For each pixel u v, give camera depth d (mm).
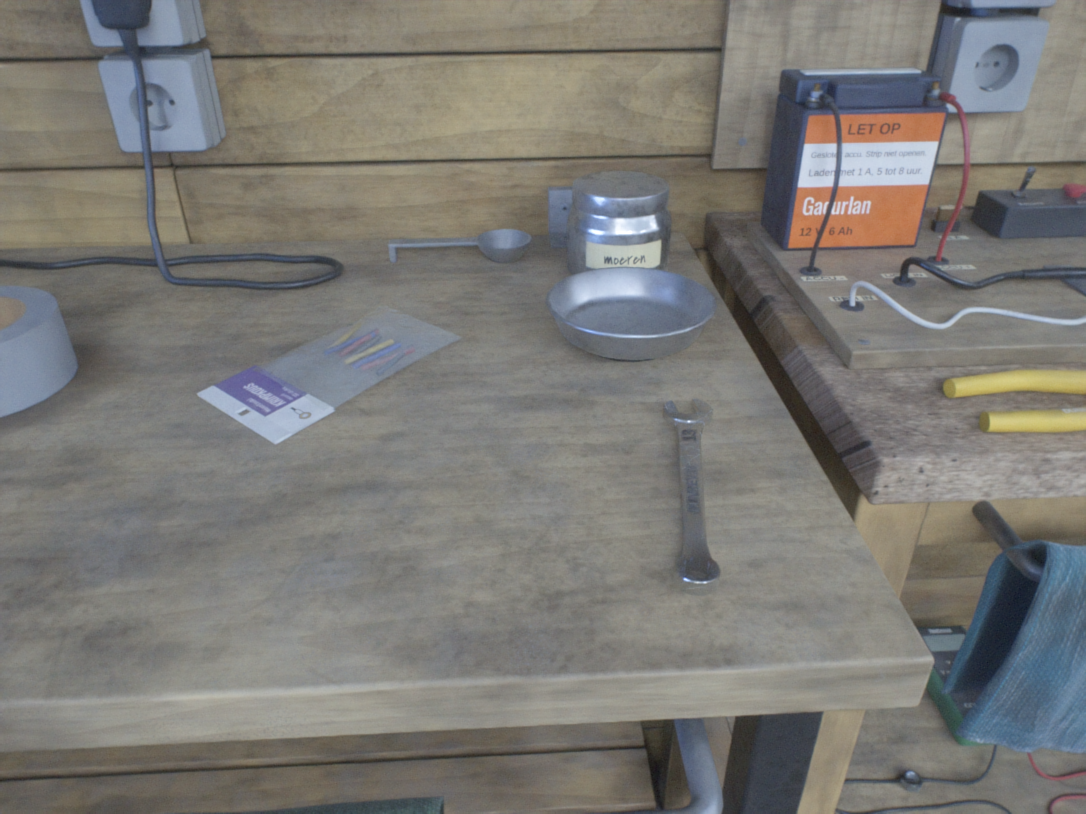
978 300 591
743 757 464
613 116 769
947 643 1067
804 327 587
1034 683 477
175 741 354
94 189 778
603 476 469
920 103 618
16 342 518
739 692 358
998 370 531
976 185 823
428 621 375
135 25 633
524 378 567
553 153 784
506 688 348
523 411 530
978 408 491
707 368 577
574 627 371
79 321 650
